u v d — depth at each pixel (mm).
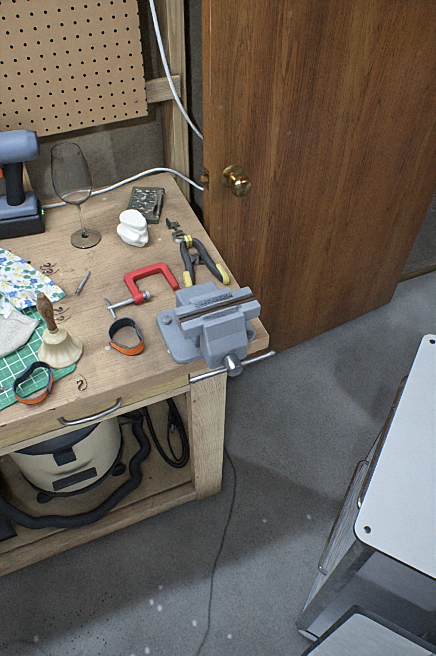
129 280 1079
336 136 1361
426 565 751
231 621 1470
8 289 1025
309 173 1410
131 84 1116
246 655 1417
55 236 1185
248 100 1144
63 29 985
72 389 927
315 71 1179
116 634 1444
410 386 947
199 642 1435
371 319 2195
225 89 1096
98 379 941
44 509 1565
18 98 1045
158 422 1759
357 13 1124
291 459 1788
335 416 1897
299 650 1427
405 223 1844
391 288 2154
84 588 1518
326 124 1313
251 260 1554
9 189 1105
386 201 1688
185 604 1496
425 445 873
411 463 852
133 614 1477
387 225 1794
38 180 1349
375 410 1915
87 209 1249
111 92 1112
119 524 1573
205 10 975
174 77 1168
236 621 1470
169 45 1123
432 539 774
